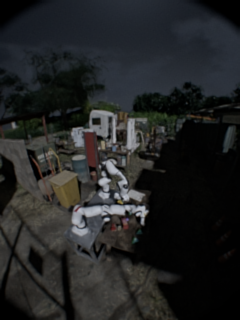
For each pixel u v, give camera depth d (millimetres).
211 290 649
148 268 1230
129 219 1386
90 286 968
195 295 676
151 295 831
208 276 865
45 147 2851
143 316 571
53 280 945
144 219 1373
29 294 626
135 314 606
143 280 1057
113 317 576
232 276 683
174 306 622
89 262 1332
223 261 933
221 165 3600
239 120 1873
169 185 3374
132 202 1703
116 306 719
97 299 799
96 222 1320
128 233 1180
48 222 1996
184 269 1096
